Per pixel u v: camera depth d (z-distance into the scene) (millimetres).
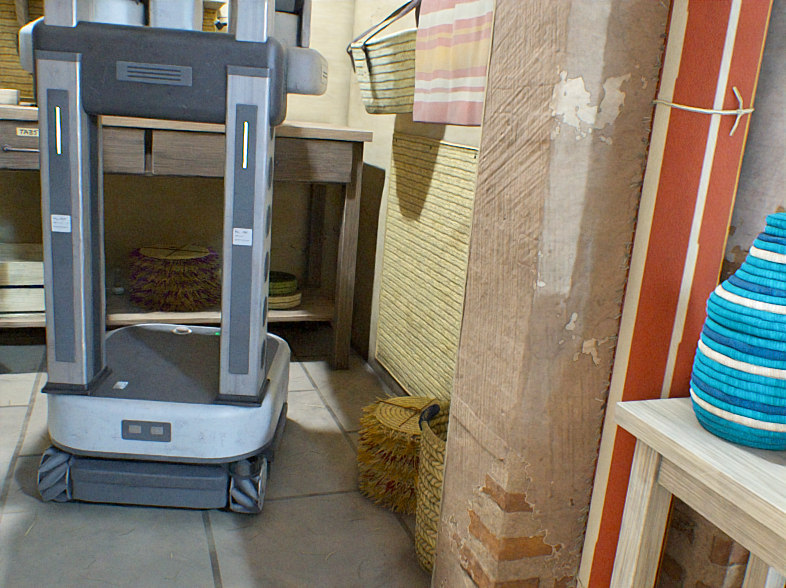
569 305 993
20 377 2217
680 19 829
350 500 1687
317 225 2786
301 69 1462
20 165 2000
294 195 2803
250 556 1451
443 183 1944
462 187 1836
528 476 1045
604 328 1023
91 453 1496
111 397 1498
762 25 811
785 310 696
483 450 1098
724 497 680
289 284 2528
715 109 821
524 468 1039
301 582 1386
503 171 1038
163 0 1437
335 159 2287
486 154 1085
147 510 1578
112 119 2043
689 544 1054
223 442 1503
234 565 1419
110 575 1359
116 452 1497
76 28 1342
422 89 1647
